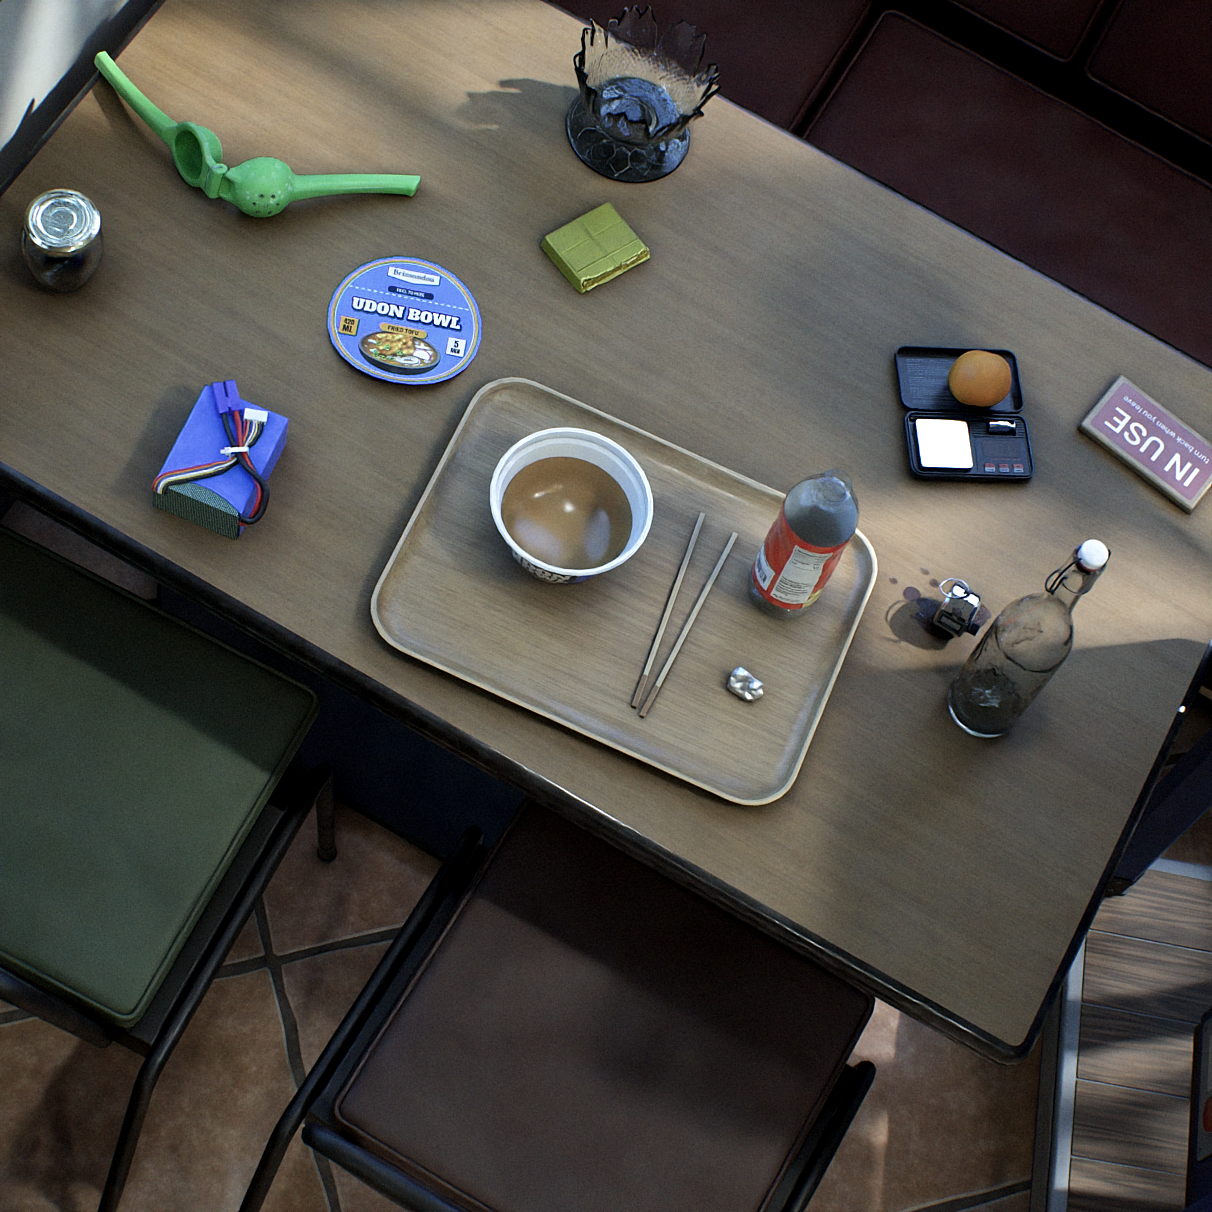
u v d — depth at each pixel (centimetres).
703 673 226.5
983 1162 287.1
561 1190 230.1
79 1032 218.0
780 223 249.6
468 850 248.0
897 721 228.2
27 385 227.6
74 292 232.5
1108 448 244.0
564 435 226.7
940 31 308.2
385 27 251.6
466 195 244.6
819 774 224.7
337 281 237.9
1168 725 232.9
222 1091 275.7
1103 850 226.3
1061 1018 280.0
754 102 291.3
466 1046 234.2
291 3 250.9
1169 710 233.6
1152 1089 277.2
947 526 237.9
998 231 289.7
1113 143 298.0
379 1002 239.6
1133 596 238.2
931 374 244.8
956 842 224.1
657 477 234.3
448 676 222.5
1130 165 296.8
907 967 218.2
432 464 231.3
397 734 294.7
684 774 221.0
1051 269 287.8
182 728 242.5
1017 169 293.2
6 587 246.1
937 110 295.6
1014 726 230.1
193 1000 236.6
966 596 229.8
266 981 281.9
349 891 288.1
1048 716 231.1
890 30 300.1
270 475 228.0
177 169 240.2
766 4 297.7
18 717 240.8
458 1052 233.7
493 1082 233.1
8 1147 268.9
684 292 244.1
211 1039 278.0
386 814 290.2
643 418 237.2
